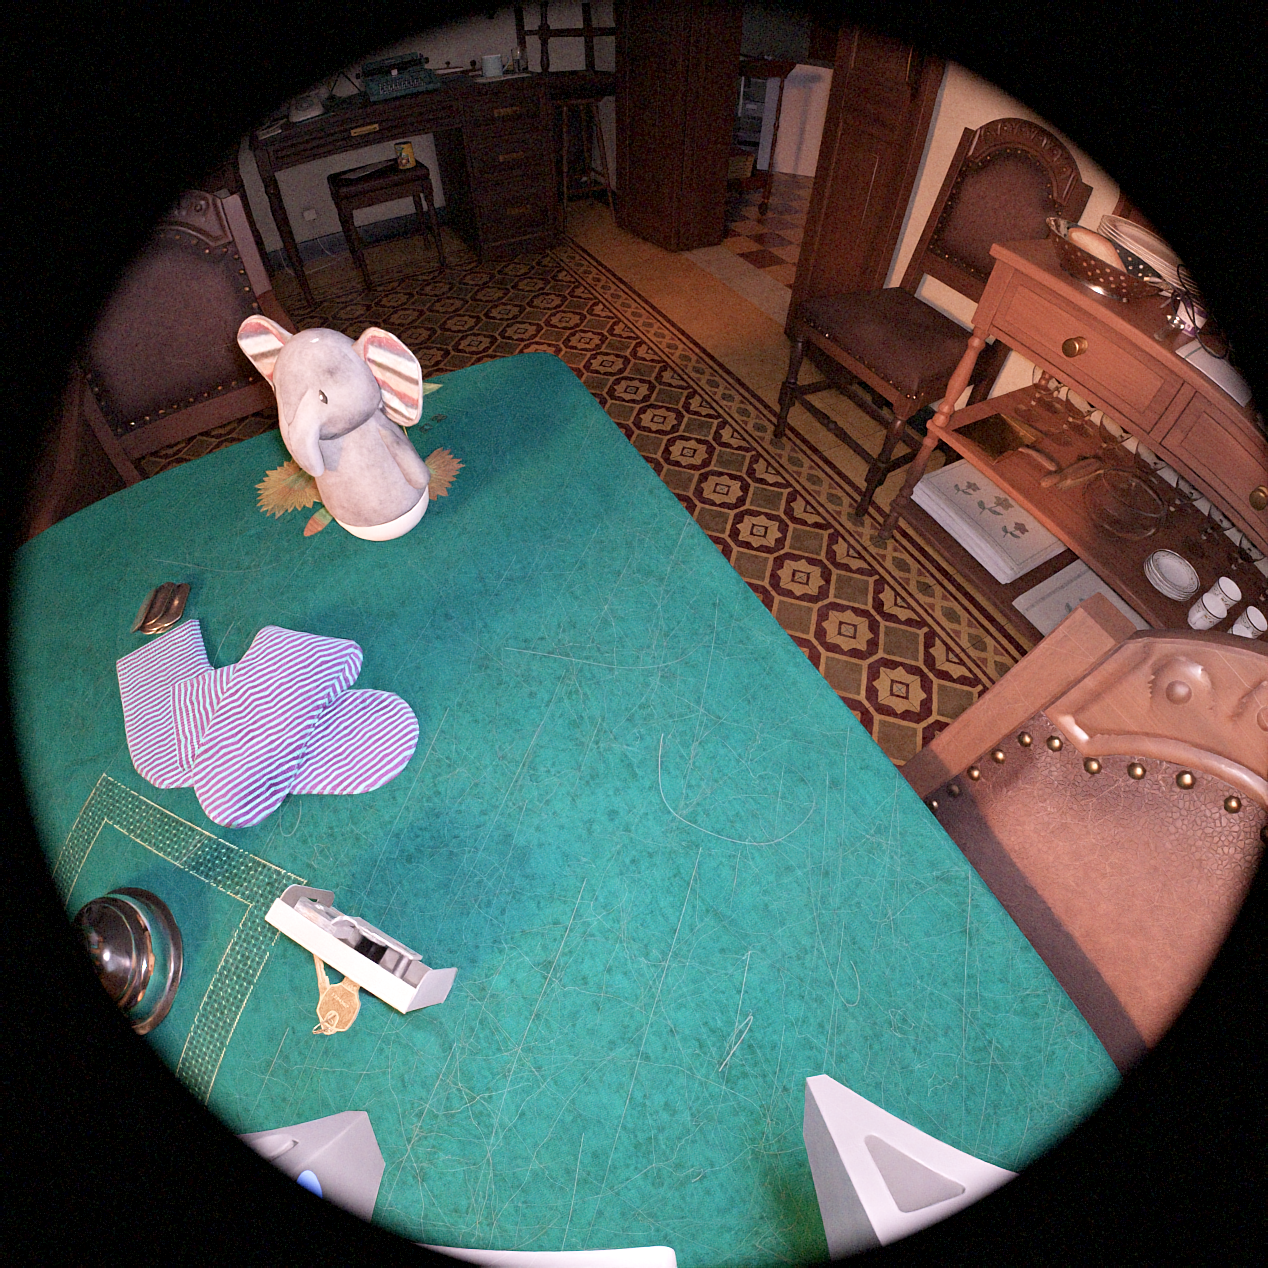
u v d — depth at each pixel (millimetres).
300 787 402
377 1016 328
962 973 349
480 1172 283
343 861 381
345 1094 301
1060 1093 301
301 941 296
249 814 387
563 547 550
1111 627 321
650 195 2551
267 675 427
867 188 1541
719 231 2689
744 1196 280
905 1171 81
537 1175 284
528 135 2230
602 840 397
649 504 581
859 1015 337
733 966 353
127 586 511
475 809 406
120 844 374
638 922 367
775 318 2311
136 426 939
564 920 367
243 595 508
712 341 2182
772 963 355
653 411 1907
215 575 521
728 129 2296
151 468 1727
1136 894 324
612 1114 305
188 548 540
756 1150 295
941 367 1300
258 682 423
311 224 2536
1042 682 363
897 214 1481
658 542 555
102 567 525
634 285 2447
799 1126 302
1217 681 267
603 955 355
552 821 403
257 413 1888
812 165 3507
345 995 310
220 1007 321
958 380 1177
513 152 2258
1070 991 386
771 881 384
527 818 404
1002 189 1206
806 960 356
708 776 425
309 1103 295
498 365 716
